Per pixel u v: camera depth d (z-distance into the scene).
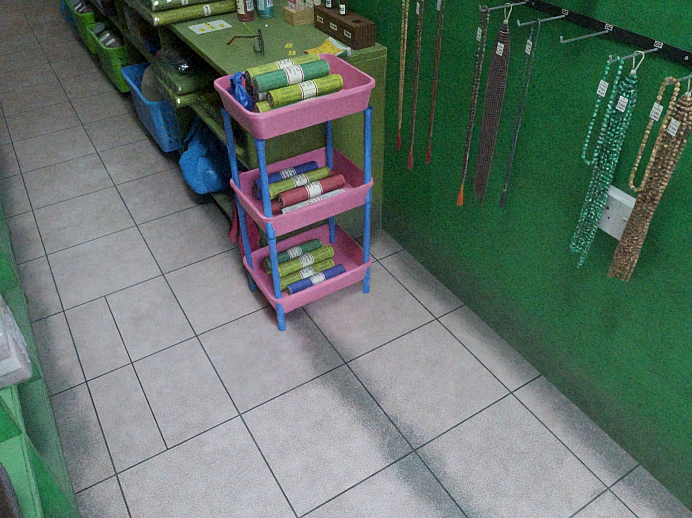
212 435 1.511
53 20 4.237
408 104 1.761
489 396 1.597
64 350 1.742
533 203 1.442
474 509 1.348
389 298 1.903
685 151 1.047
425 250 1.976
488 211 1.608
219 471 1.431
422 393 1.608
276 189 1.617
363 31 1.709
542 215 1.429
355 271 1.811
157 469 1.436
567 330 1.494
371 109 1.500
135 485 1.403
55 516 1.236
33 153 2.684
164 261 2.063
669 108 0.915
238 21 1.961
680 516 1.323
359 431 1.516
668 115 0.924
